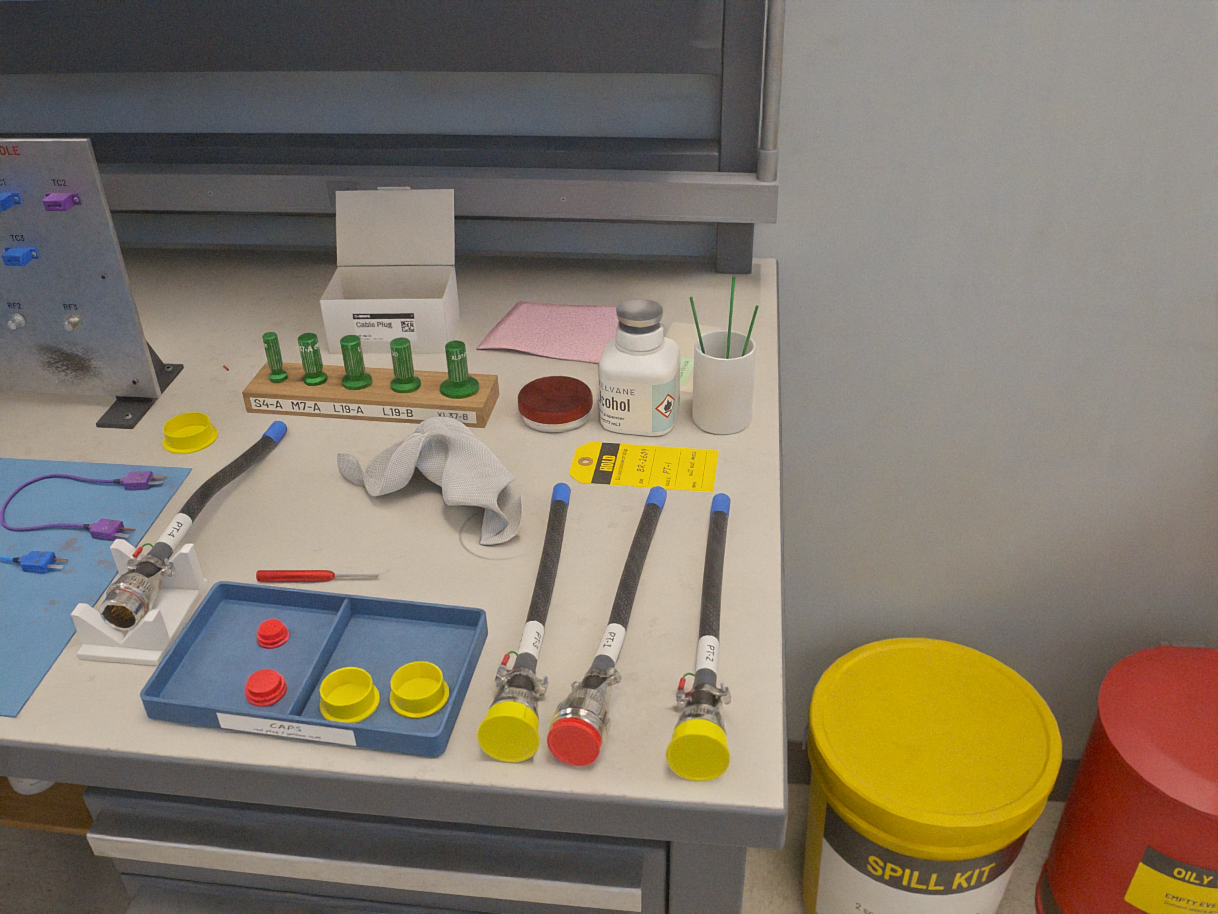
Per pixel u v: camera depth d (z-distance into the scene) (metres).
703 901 0.746
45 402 1.031
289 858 0.738
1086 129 1.135
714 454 0.936
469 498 0.837
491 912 0.791
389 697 0.712
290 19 1.093
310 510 0.884
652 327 0.933
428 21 1.079
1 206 0.894
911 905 1.359
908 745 1.344
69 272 0.943
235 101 1.225
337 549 0.843
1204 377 1.278
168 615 0.777
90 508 0.889
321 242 1.313
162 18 1.106
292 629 0.766
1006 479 1.390
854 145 1.174
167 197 1.199
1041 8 1.074
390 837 0.750
